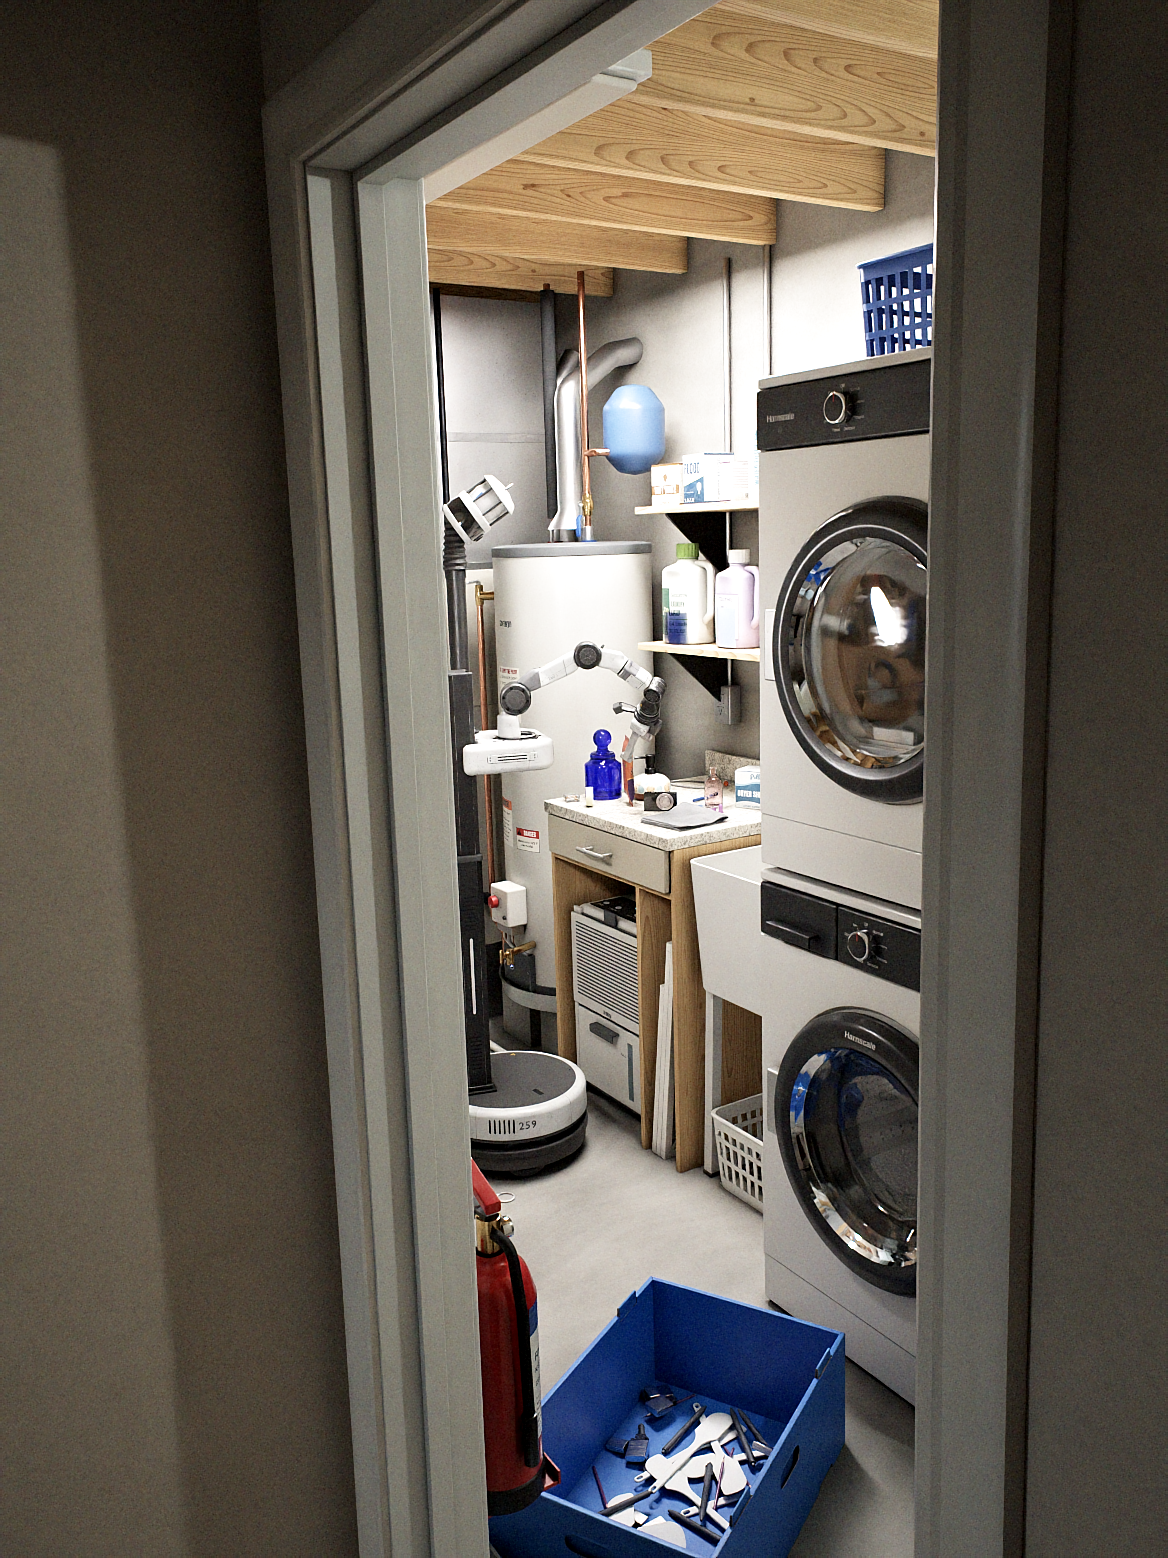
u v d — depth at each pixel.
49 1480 1.380
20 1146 1.318
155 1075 1.383
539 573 3.826
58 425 1.248
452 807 1.429
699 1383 2.513
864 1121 2.797
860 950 2.381
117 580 1.295
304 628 1.353
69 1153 1.345
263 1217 1.473
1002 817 0.592
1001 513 0.573
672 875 3.256
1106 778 0.564
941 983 0.647
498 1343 1.626
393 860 1.388
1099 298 0.540
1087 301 0.545
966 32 0.569
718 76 2.395
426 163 1.247
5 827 1.269
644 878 3.331
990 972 0.610
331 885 1.392
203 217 1.295
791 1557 2.122
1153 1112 0.564
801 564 2.365
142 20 1.242
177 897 1.370
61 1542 1.396
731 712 3.873
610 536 4.383
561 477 3.974
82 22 1.215
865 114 2.594
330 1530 1.575
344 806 1.358
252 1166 1.457
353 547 1.320
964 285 0.586
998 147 0.554
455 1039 1.463
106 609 1.293
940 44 0.580
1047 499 0.568
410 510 1.349
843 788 2.373
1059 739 0.582
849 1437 2.393
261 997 1.436
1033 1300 0.635
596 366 3.994
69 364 1.246
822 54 2.517
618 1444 2.364
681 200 3.341
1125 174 0.524
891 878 2.333
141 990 1.363
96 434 1.267
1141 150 0.517
